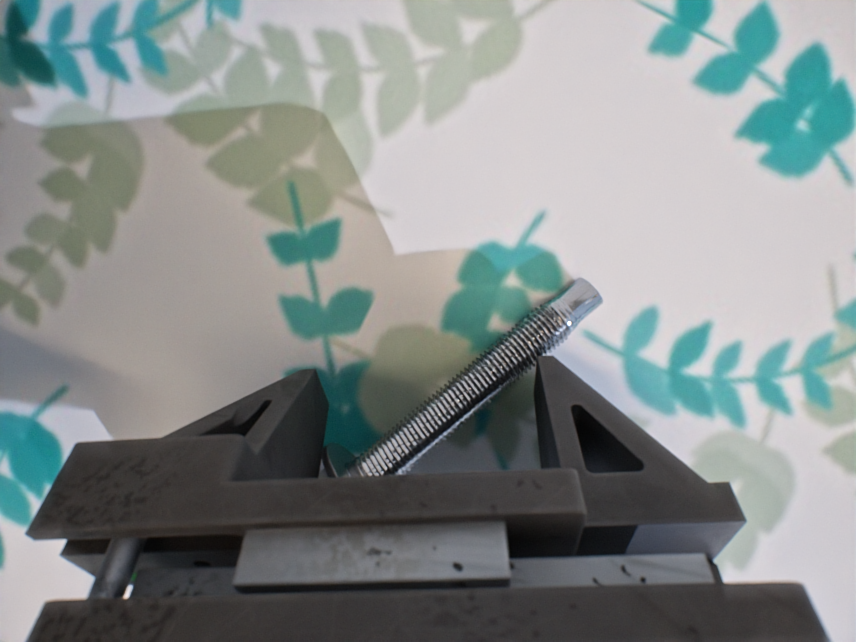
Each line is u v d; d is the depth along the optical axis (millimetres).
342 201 140
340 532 76
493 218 139
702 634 61
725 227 136
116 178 142
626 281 139
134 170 142
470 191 138
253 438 99
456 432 146
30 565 156
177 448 87
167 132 140
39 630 68
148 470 84
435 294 142
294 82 137
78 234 144
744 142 134
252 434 100
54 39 139
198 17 136
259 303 144
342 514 76
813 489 143
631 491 100
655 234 137
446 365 144
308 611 67
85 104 140
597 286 139
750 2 130
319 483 80
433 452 146
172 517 78
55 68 140
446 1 133
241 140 139
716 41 131
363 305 143
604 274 139
